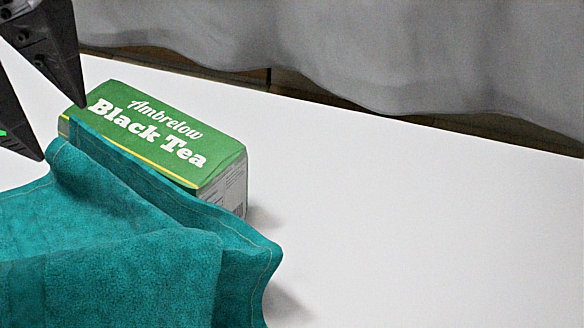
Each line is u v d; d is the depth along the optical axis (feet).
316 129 3.490
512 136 7.211
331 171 3.362
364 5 3.355
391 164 3.390
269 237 3.169
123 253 2.643
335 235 3.181
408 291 3.045
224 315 2.883
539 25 3.335
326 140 3.456
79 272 2.616
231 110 3.541
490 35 3.378
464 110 3.551
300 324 2.956
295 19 3.566
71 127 3.057
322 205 3.262
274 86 7.489
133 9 3.665
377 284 3.059
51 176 3.213
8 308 2.598
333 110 3.555
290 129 3.487
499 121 7.180
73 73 2.123
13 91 1.973
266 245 2.869
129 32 3.719
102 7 3.649
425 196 3.300
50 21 2.065
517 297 3.041
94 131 3.020
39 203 3.178
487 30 3.365
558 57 3.363
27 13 2.060
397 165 3.388
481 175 3.368
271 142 3.443
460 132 7.223
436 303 3.019
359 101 3.567
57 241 3.078
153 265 2.647
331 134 3.476
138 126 3.085
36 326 2.641
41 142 3.414
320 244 3.156
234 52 3.625
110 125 3.085
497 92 3.520
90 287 2.619
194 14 3.590
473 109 3.552
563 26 3.297
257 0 3.518
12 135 1.975
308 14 3.521
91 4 3.647
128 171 3.012
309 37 3.567
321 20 3.489
